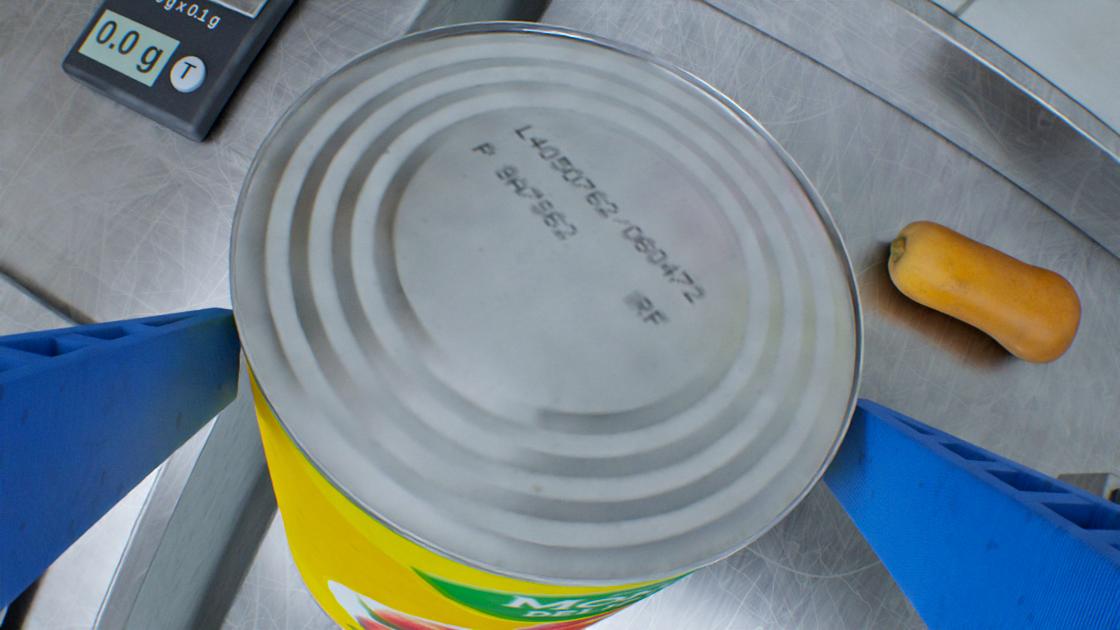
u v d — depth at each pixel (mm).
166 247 300
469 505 76
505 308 87
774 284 99
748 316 96
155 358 74
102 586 274
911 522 75
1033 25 374
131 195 302
